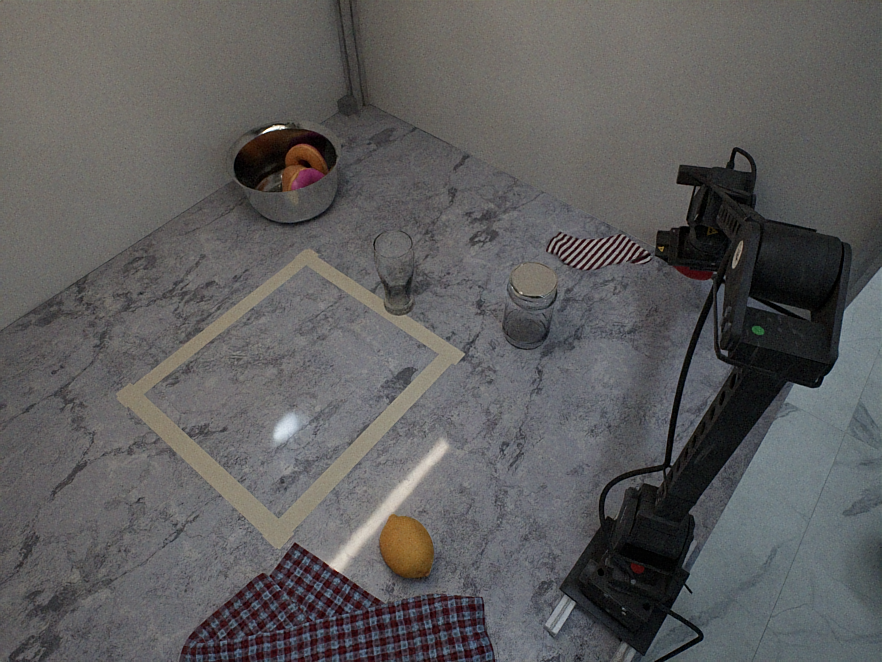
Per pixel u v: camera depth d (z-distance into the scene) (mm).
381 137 1567
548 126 1303
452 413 1086
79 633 879
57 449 1052
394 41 1441
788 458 1892
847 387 2042
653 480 1008
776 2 883
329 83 1557
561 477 1013
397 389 1117
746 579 1680
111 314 1229
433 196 1430
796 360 494
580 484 1005
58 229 1193
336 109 1625
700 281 1265
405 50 1436
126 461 1038
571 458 1033
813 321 543
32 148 1080
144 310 1234
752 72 966
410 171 1485
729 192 857
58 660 858
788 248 519
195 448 1050
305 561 933
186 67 1230
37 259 1191
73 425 1080
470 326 1202
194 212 1406
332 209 1407
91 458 1042
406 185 1455
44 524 974
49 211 1161
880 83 864
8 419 1088
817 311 540
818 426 1957
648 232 1310
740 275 527
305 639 856
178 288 1268
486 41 1266
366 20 1457
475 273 1285
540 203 1412
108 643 870
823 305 530
